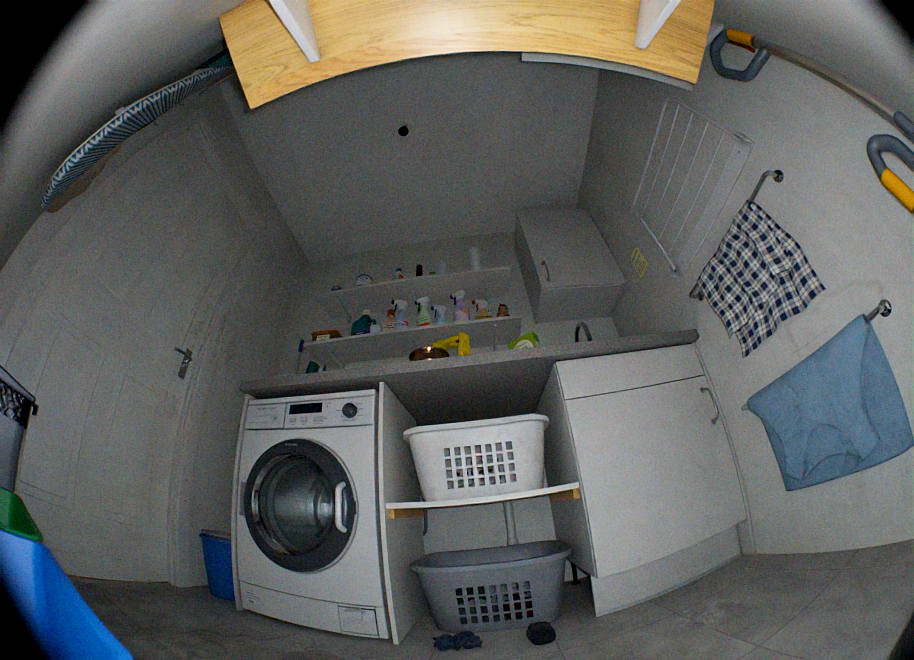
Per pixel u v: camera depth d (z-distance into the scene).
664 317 1.219
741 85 0.417
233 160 1.102
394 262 2.100
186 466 0.795
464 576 0.729
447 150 1.570
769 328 0.598
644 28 0.236
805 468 0.432
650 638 0.415
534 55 0.541
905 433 0.158
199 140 0.812
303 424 0.910
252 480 0.767
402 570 0.790
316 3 0.179
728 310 0.732
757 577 0.446
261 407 0.942
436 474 0.914
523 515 1.260
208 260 1.095
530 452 0.944
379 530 0.774
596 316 1.773
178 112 0.580
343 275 2.069
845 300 0.347
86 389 0.388
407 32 0.266
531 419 0.964
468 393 1.168
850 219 0.277
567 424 0.918
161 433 0.737
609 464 0.819
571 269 1.551
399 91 1.183
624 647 0.415
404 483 1.035
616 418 0.889
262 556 0.675
